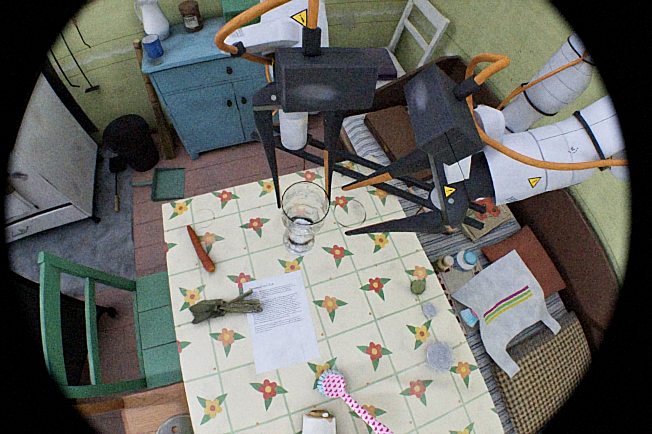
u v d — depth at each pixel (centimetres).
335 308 74.6
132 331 132.9
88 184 150.9
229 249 80.1
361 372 67.6
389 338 71.8
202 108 149.4
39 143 110.8
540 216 117.8
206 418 60.3
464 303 102.0
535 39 99.7
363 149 140.8
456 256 111.3
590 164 20.9
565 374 92.7
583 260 100.2
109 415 112.8
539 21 94.2
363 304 75.5
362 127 146.1
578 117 23.3
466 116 20.2
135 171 176.7
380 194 92.2
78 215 141.4
